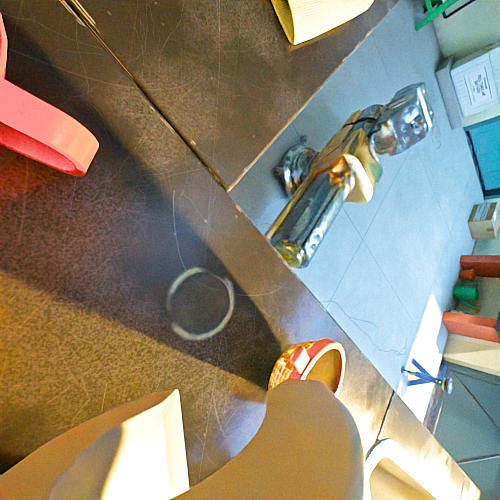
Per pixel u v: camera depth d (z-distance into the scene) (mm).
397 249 2099
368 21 324
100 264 156
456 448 2205
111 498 70
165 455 93
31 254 137
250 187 1253
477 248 3185
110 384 159
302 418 67
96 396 154
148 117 172
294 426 63
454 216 2842
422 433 416
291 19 243
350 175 1053
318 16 245
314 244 911
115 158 160
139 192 168
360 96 1793
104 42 158
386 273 1999
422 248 2372
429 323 2462
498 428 2132
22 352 135
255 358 223
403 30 2155
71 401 147
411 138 1130
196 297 191
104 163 157
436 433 2350
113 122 160
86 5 151
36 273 138
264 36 228
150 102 173
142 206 169
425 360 2411
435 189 2541
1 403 131
